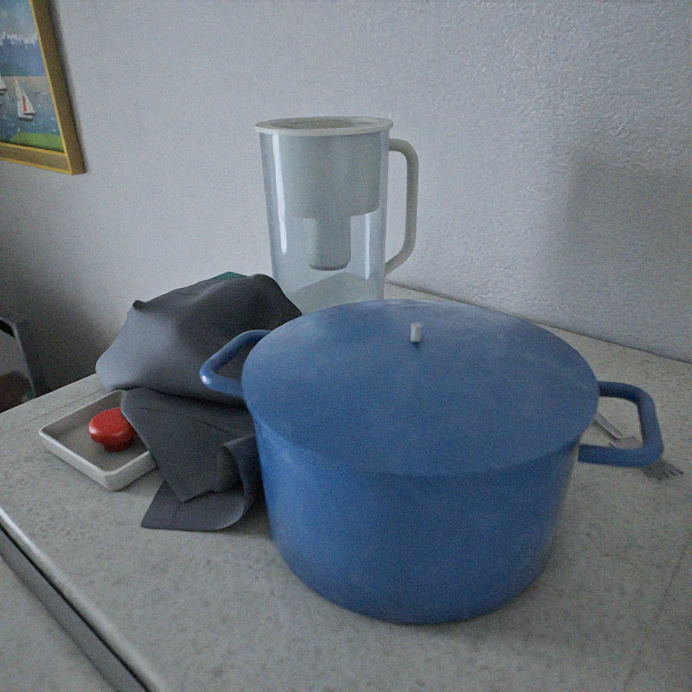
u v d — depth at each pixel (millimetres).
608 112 565
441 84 667
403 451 267
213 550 368
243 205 969
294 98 816
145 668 299
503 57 611
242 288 554
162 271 1212
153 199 1138
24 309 1843
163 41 953
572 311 662
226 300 535
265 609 328
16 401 1432
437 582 297
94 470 415
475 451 267
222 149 953
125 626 320
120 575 352
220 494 412
